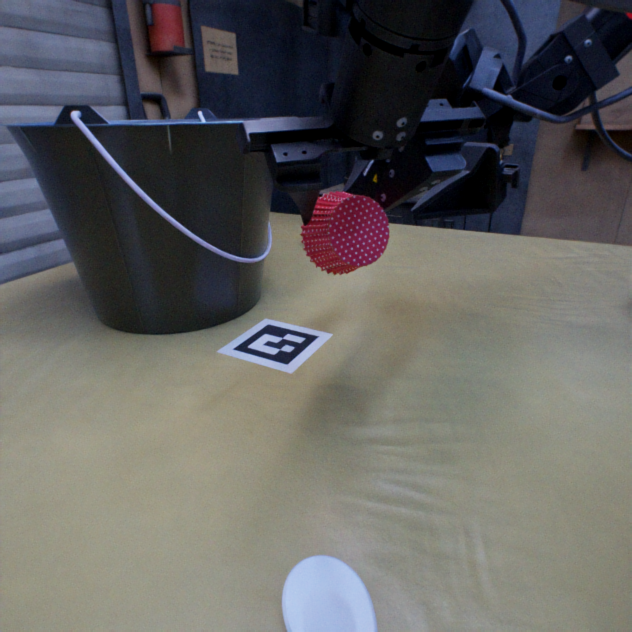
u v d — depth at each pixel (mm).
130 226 460
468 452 345
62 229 502
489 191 381
